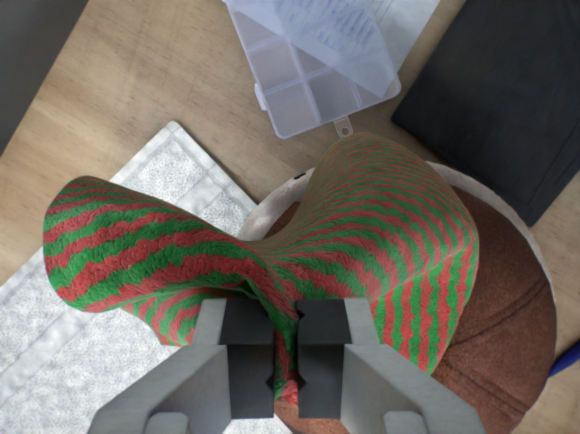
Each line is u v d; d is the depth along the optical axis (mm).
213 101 398
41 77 542
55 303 401
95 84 395
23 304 400
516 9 394
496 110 399
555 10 396
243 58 396
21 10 451
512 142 401
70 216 134
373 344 91
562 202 410
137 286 118
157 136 394
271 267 110
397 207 170
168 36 394
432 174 240
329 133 402
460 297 243
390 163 224
